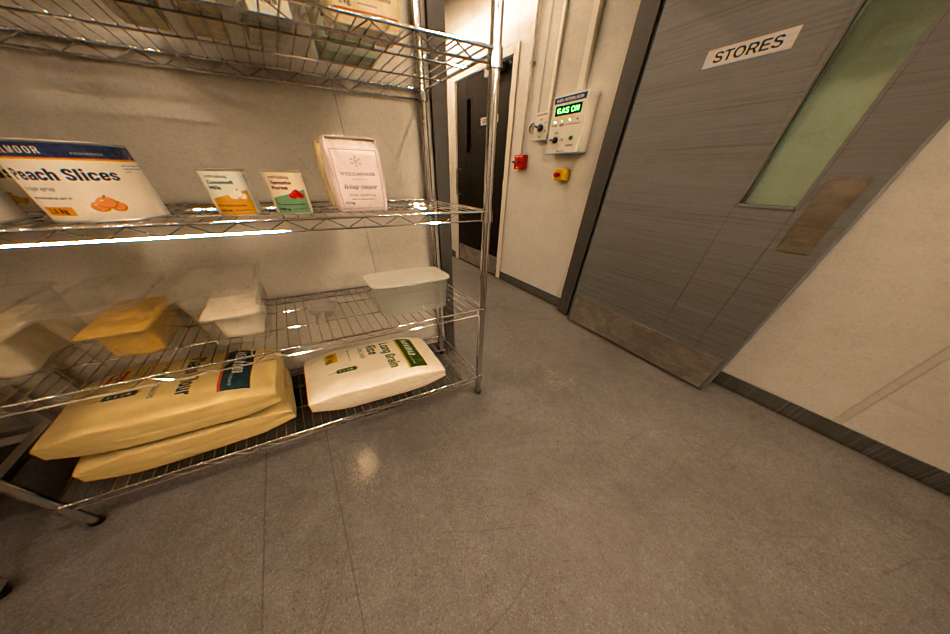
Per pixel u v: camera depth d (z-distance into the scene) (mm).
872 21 817
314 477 993
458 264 3357
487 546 819
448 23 2316
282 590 725
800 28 847
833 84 905
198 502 911
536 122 1838
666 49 1134
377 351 1259
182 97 712
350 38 576
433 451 1095
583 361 1648
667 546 828
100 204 502
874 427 1075
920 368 943
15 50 581
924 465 1002
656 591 738
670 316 1452
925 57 704
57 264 785
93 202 496
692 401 1371
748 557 808
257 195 891
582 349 1763
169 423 808
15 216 504
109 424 756
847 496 971
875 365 1023
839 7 782
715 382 1496
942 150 794
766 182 1101
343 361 1187
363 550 805
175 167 777
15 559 770
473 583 745
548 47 1665
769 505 939
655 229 1383
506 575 761
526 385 1450
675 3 1068
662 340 1528
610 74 1436
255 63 732
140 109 694
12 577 736
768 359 1278
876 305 977
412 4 781
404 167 1031
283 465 1031
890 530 879
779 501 951
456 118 2648
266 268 1024
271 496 932
